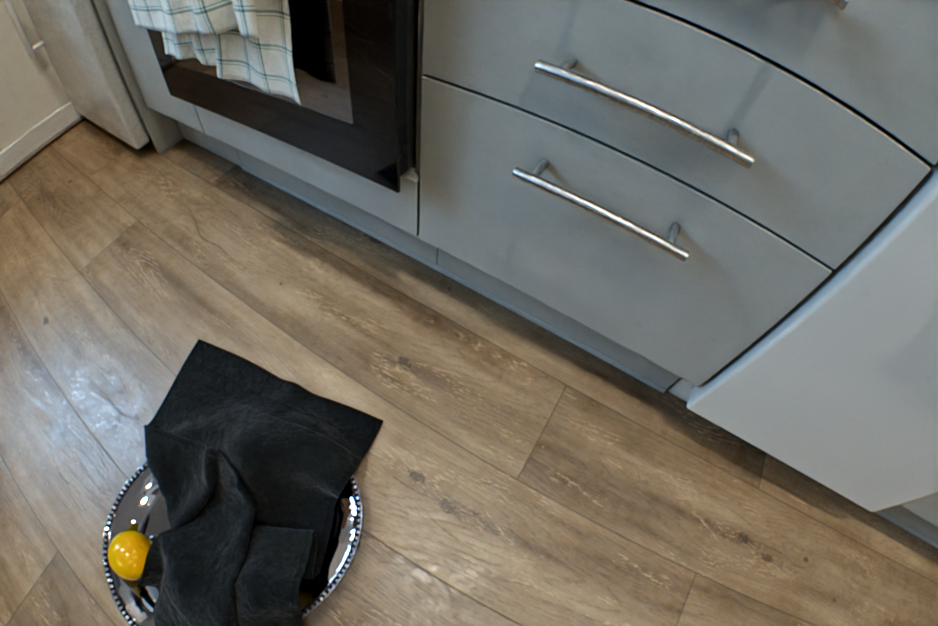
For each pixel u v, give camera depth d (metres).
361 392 0.693
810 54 0.231
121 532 0.469
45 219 0.851
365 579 0.533
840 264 0.340
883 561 0.542
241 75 0.488
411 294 0.809
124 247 0.818
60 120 1.040
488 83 0.415
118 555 0.434
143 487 0.542
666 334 0.539
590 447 0.670
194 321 0.734
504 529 0.589
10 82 0.822
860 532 0.580
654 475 0.647
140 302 0.745
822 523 0.595
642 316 0.541
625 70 0.331
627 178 0.411
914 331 0.299
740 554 0.571
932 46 0.166
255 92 0.554
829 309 0.352
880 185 0.257
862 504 0.506
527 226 0.540
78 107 1.020
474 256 0.644
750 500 0.624
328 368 0.711
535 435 0.676
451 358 0.742
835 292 0.337
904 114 0.210
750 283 0.409
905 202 0.256
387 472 0.624
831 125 0.256
